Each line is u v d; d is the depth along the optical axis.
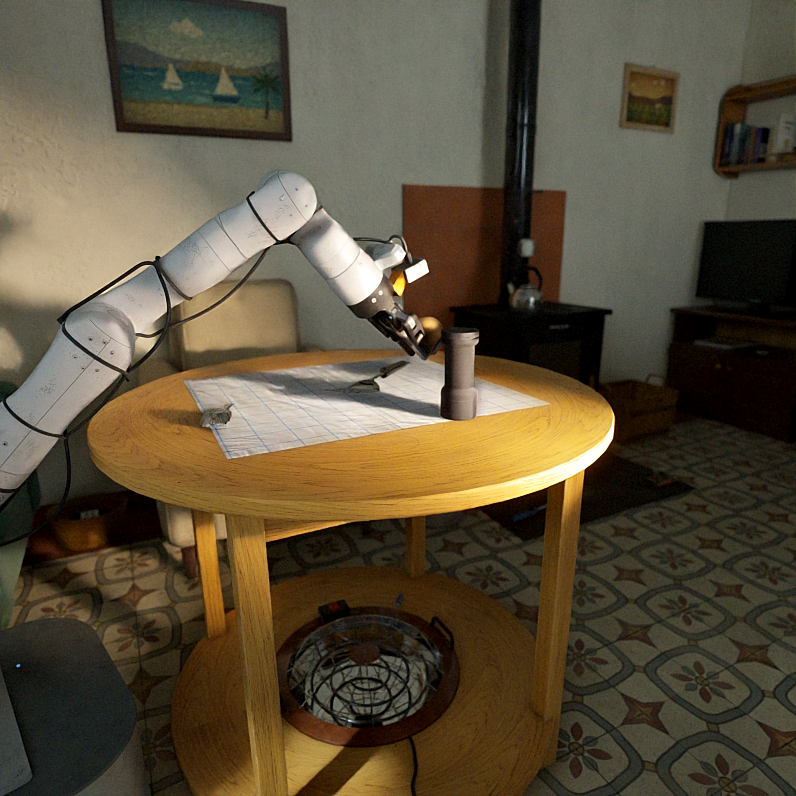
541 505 2.203
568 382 1.106
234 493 0.632
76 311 0.706
